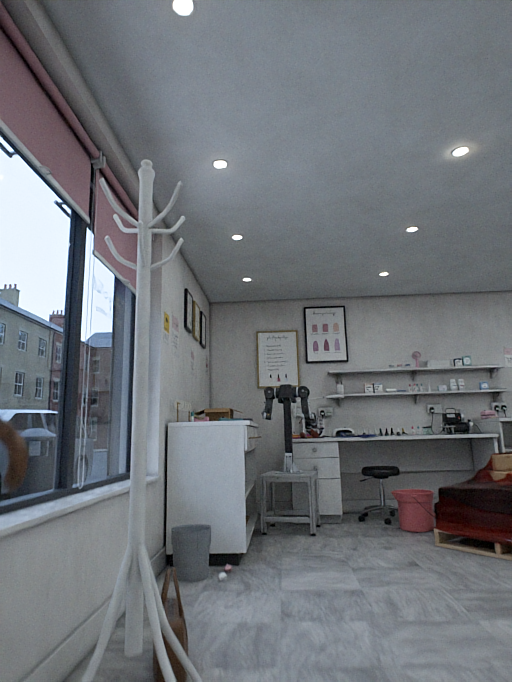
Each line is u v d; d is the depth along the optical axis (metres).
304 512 4.113
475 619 2.003
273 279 4.579
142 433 1.404
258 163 2.619
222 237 3.581
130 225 2.853
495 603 2.181
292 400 4.110
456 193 3.008
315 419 4.241
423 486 4.782
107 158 2.366
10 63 1.590
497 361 5.006
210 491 3.008
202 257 3.969
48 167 1.832
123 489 2.213
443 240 3.747
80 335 2.147
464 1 1.662
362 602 2.238
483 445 4.491
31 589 1.427
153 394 3.008
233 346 5.193
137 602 1.305
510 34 1.806
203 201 3.025
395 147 2.505
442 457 4.774
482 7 1.687
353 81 2.026
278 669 1.620
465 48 1.867
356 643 1.804
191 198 2.983
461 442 4.795
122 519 2.241
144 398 1.429
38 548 1.475
